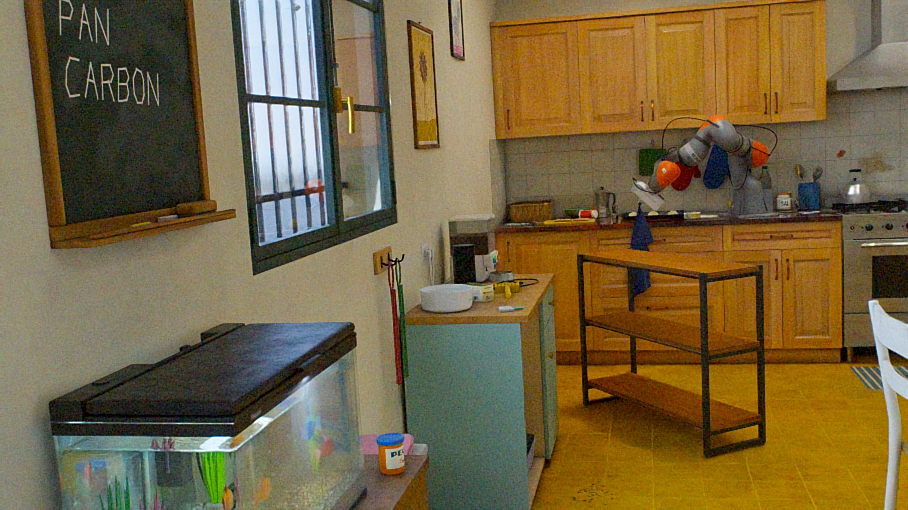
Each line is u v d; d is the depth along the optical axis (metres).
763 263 5.599
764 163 5.673
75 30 1.580
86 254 1.608
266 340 1.784
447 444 3.574
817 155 6.028
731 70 5.754
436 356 3.537
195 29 2.028
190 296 1.968
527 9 6.277
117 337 1.694
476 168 5.370
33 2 1.461
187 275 1.958
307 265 2.652
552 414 4.283
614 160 6.288
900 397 4.852
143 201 1.777
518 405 3.498
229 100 2.184
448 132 4.629
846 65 5.921
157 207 1.827
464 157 5.021
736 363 5.743
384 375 3.383
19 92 1.448
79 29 1.591
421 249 3.981
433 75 4.294
